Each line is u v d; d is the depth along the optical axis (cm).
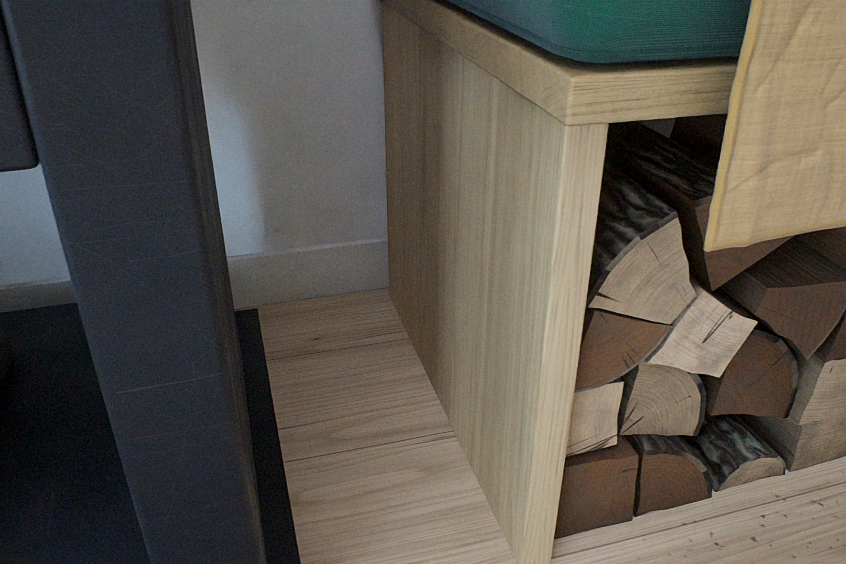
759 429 79.5
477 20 56.3
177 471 43.7
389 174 95.6
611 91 42.1
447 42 61.6
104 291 36.9
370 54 93.0
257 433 81.0
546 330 52.2
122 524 54.1
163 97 33.2
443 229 74.3
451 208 70.6
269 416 83.5
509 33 51.8
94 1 30.5
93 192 34.4
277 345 96.3
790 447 74.8
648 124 109.1
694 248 60.3
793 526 69.2
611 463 65.1
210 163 67.1
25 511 55.0
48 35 30.6
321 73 92.5
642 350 60.0
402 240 93.4
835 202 47.5
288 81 91.9
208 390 41.5
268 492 73.3
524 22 45.6
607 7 39.2
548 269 50.3
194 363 40.4
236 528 47.2
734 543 67.5
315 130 95.9
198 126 47.1
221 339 40.4
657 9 39.8
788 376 69.1
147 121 33.5
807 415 70.5
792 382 69.7
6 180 88.3
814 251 67.0
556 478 60.2
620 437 67.6
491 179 58.8
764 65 40.4
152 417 41.4
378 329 99.6
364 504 72.2
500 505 68.3
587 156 46.1
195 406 41.8
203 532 46.6
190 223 36.5
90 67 31.7
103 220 35.2
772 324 62.0
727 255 59.7
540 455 58.3
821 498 72.2
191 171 35.3
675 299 58.5
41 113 32.1
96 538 52.9
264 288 103.8
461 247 69.2
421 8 67.6
